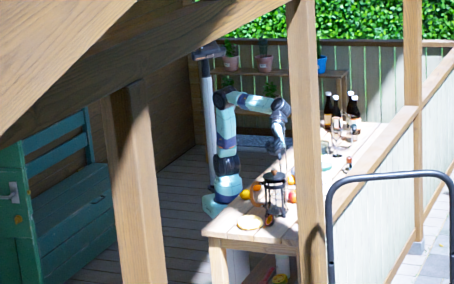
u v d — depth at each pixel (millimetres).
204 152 7803
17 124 1812
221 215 4187
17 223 4224
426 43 6859
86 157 6378
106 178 6016
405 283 5223
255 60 7534
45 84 1525
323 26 11760
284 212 4096
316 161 3560
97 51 2080
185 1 7619
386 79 7116
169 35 2385
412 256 5549
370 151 4551
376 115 7246
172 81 7550
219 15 2666
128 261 2359
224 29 2704
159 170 7434
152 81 7233
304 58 3419
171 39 2396
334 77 7018
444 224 5970
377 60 7097
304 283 3739
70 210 5511
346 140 5096
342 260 4103
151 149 2310
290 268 4630
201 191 6904
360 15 11551
